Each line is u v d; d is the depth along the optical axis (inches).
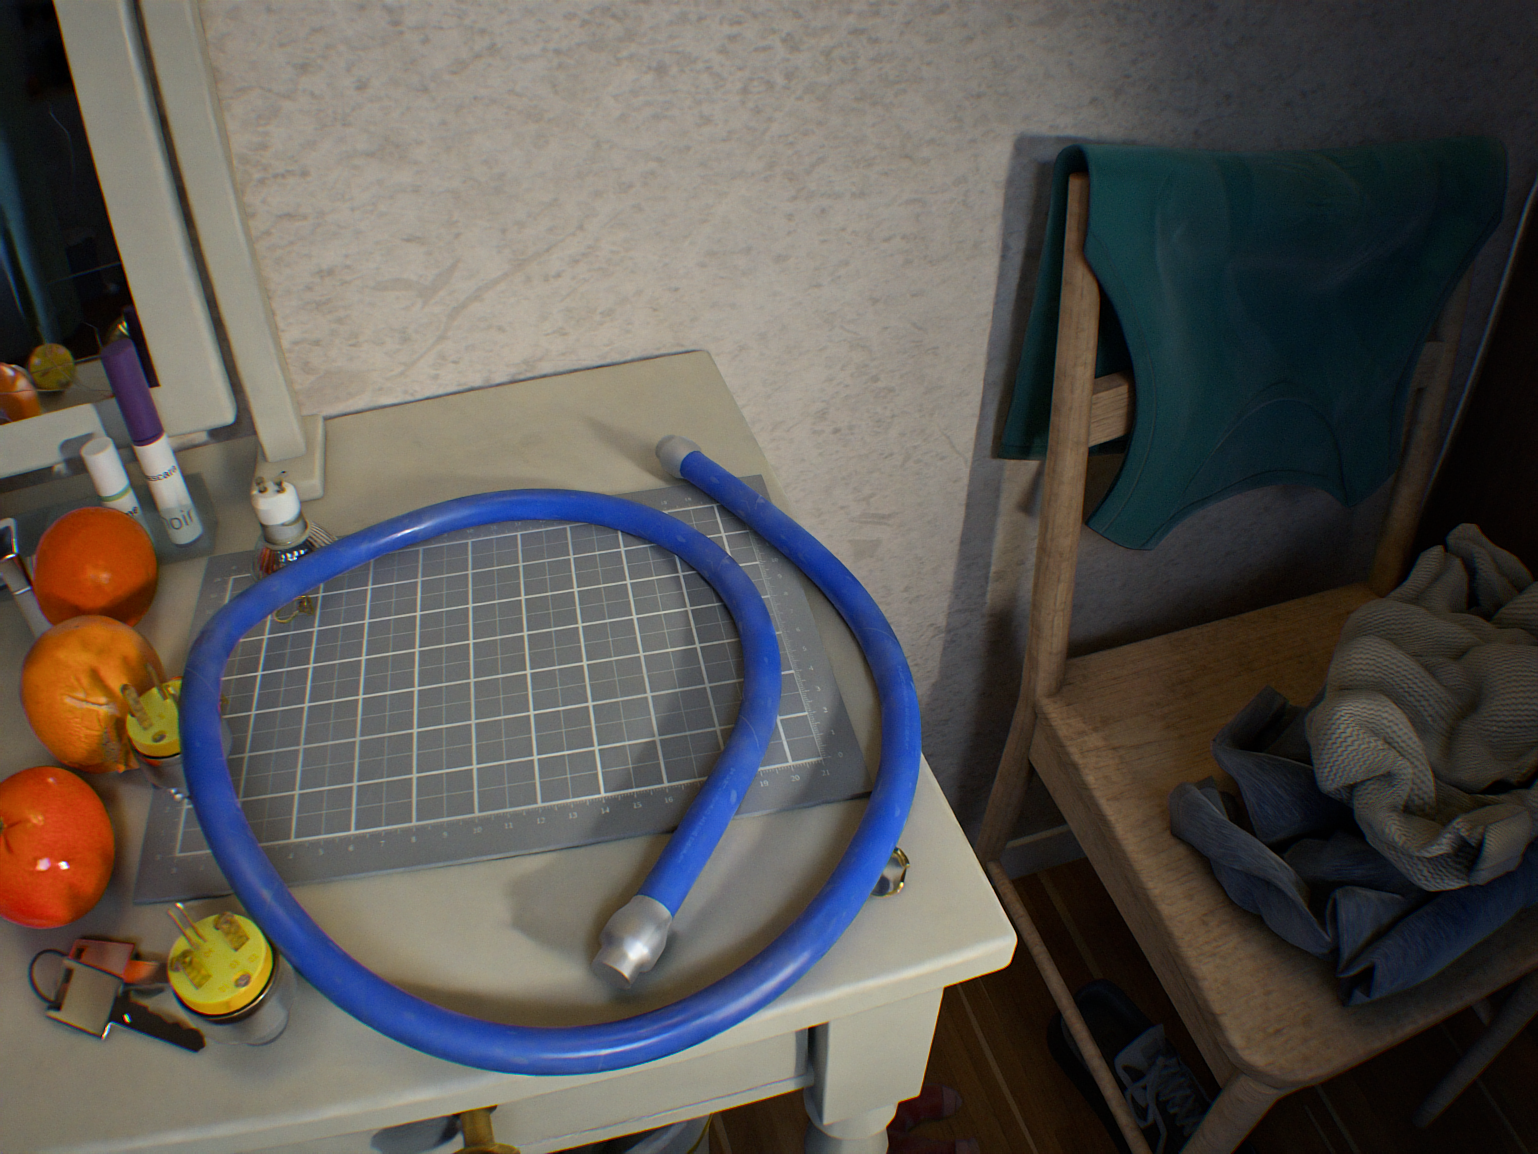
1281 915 25.81
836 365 30.17
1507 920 24.81
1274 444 32.48
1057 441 29.73
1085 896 49.33
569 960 15.21
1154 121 27.93
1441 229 29.45
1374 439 33.29
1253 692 34.22
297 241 23.63
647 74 23.67
